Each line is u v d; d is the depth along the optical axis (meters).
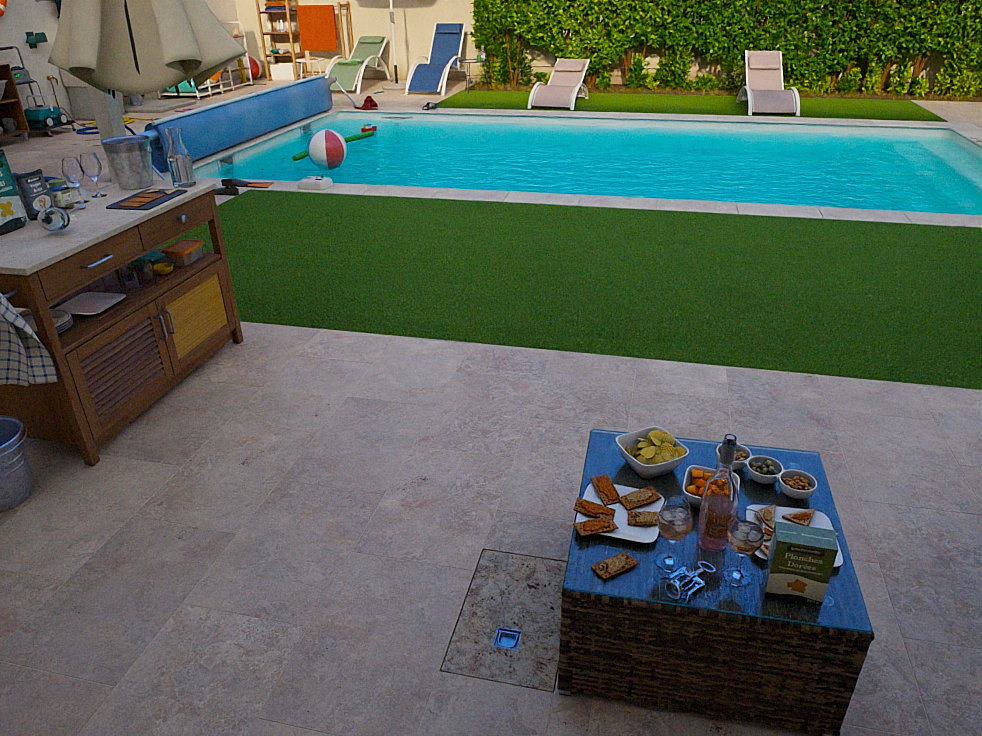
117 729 1.764
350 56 12.259
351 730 1.758
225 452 2.800
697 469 1.963
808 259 4.593
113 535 2.387
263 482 2.631
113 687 1.871
